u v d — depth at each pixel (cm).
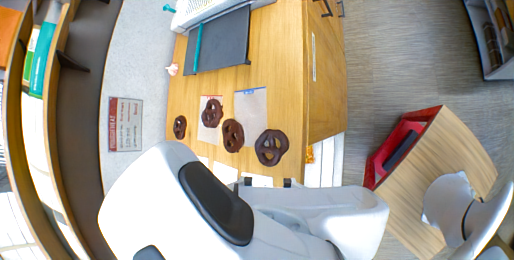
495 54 50.7
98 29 44.9
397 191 40.6
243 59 45.6
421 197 36.4
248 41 51.7
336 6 99.8
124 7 52.5
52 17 21.9
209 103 54.2
